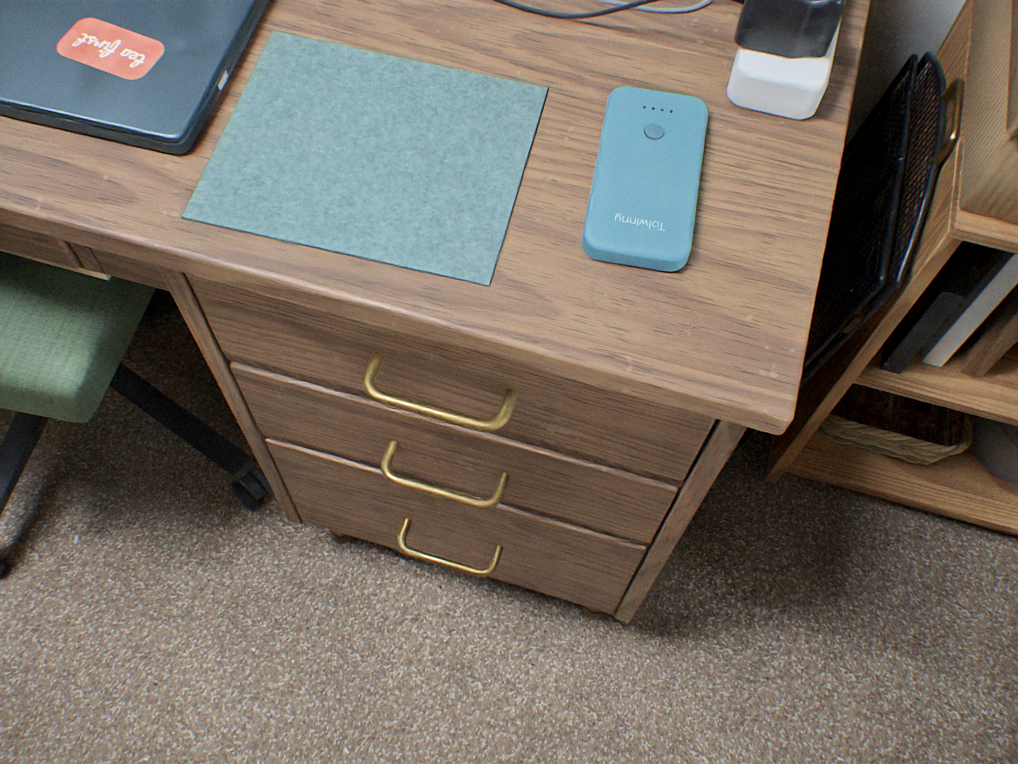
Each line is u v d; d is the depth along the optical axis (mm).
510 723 1193
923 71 1030
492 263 616
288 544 1288
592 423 701
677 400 593
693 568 1290
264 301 684
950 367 1082
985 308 974
